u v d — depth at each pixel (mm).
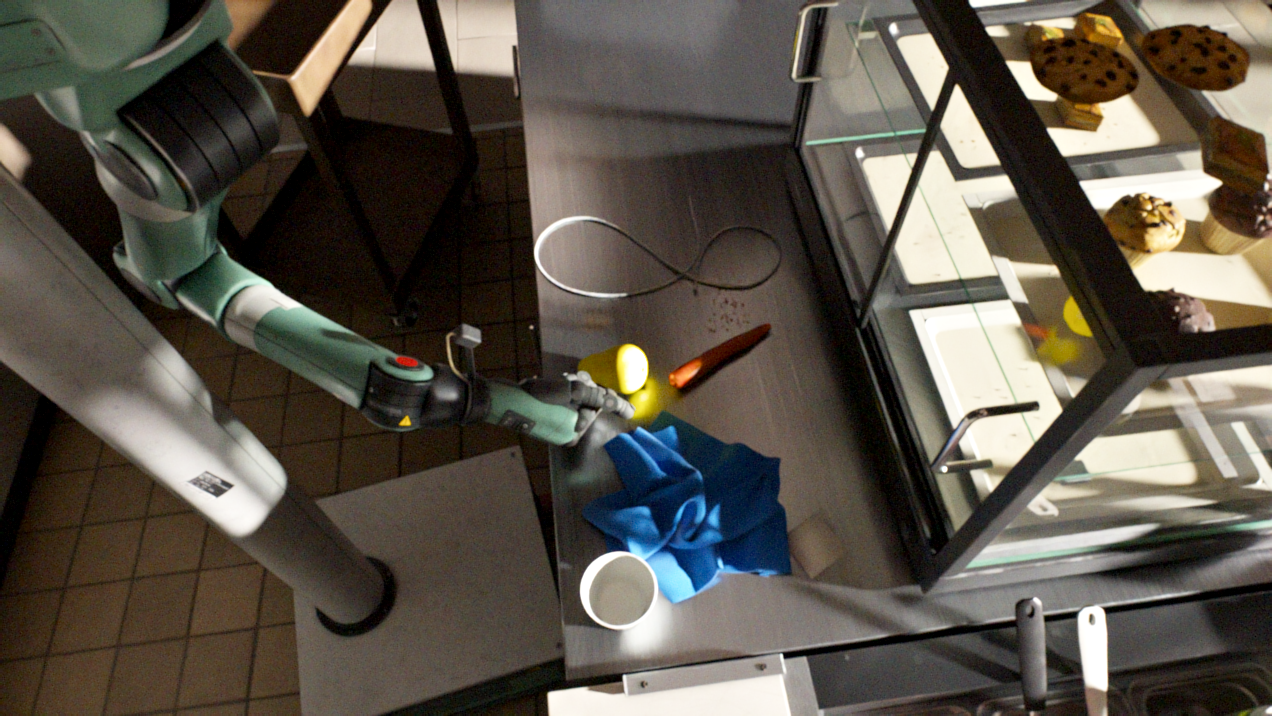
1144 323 519
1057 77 647
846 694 867
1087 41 670
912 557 926
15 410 2016
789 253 1208
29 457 2040
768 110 1385
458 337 865
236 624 1835
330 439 2094
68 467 2066
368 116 2783
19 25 467
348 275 2204
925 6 730
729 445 1030
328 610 1435
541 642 1503
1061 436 595
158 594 1878
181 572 1908
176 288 967
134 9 507
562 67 1463
